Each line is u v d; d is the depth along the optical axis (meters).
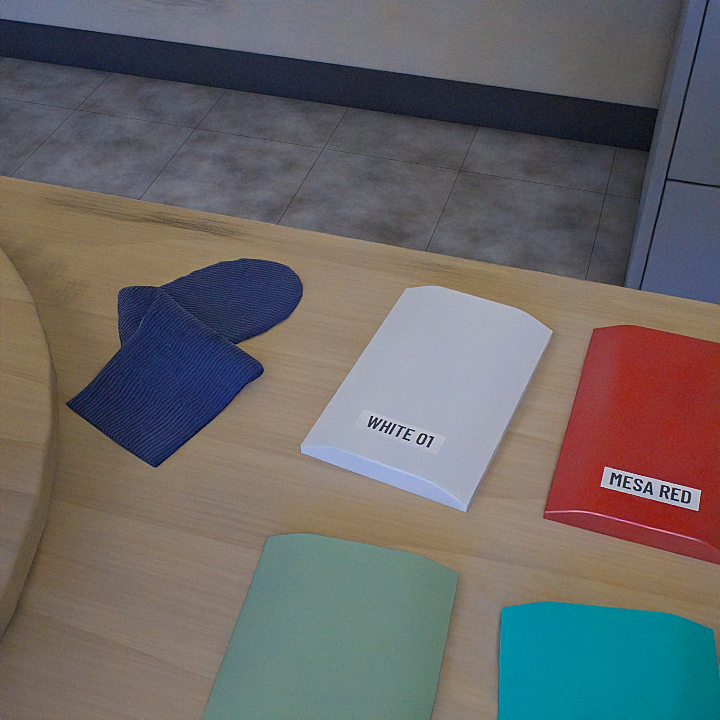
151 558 0.512
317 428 0.563
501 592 0.493
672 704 0.433
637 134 2.112
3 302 0.585
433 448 0.540
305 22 2.176
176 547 0.516
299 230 0.708
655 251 1.558
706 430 0.546
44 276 0.677
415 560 0.490
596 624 0.462
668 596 0.490
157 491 0.543
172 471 0.553
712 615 0.482
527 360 0.598
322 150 2.159
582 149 2.143
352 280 0.667
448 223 1.963
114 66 2.411
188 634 0.480
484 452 0.548
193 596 0.495
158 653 0.473
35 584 0.502
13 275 0.603
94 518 0.531
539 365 0.607
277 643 0.458
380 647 0.456
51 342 0.630
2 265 0.610
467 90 2.164
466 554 0.510
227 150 2.166
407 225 1.961
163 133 2.221
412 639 0.461
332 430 0.555
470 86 2.156
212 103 2.310
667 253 1.554
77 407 0.583
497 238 1.925
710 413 0.555
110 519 0.530
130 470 0.554
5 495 0.482
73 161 2.147
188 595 0.496
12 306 0.582
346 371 0.606
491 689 0.457
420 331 0.607
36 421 0.517
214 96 2.333
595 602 0.488
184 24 2.274
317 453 0.553
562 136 2.170
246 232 0.708
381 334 0.617
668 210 1.501
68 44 2.408
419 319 0.615
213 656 0.471
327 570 0.486
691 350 0.591
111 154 2.164
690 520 0.503
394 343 0.602
